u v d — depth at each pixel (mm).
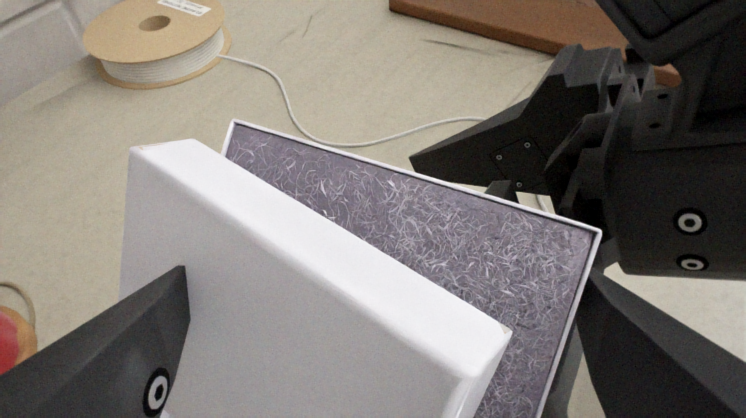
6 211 331
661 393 78
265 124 375
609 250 163
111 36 419
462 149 237
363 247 97
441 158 244
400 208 106
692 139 145
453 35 440
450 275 103
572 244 98
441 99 384
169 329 98
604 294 93
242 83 410
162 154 109
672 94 163
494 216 102
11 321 262
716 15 115
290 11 480
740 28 134
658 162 151
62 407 71
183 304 105
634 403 86
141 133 375
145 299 93
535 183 236
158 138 371
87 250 307
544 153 225
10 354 249
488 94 385
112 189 339
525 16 431
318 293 87
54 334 271
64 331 272
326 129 368
